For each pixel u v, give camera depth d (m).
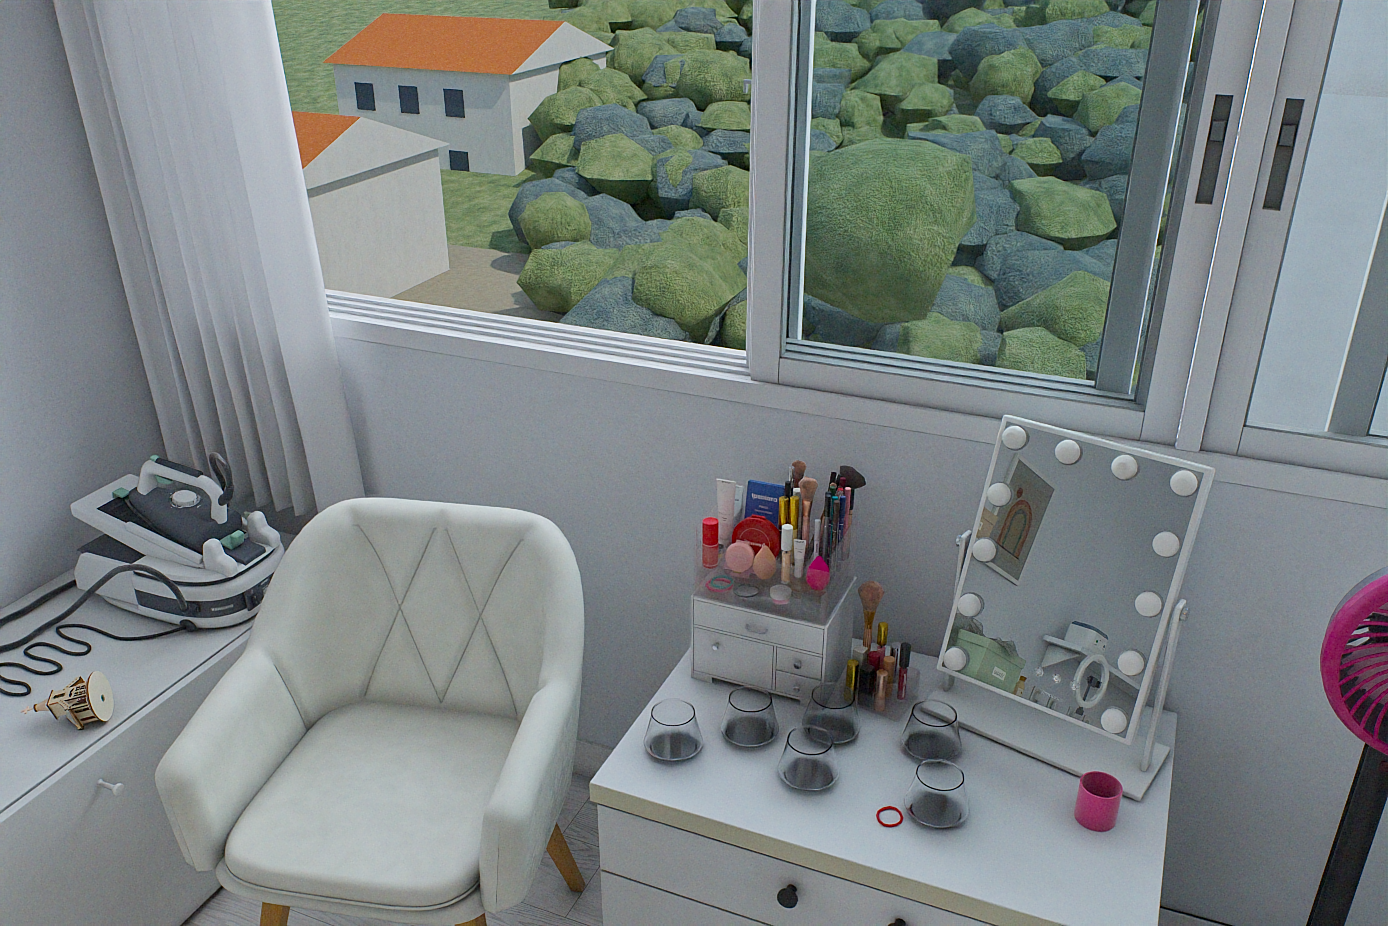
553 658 1.917
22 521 2.382
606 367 2.167
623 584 2.372
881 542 2.095
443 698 2.124
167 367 2.542
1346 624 1.382
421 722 2.077
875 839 1.708
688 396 2.128
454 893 1.729
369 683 2.140
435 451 2.424
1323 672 1.419
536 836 1.770
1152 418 1.826
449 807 1.869
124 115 2.236
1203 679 1.959
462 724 2.074
